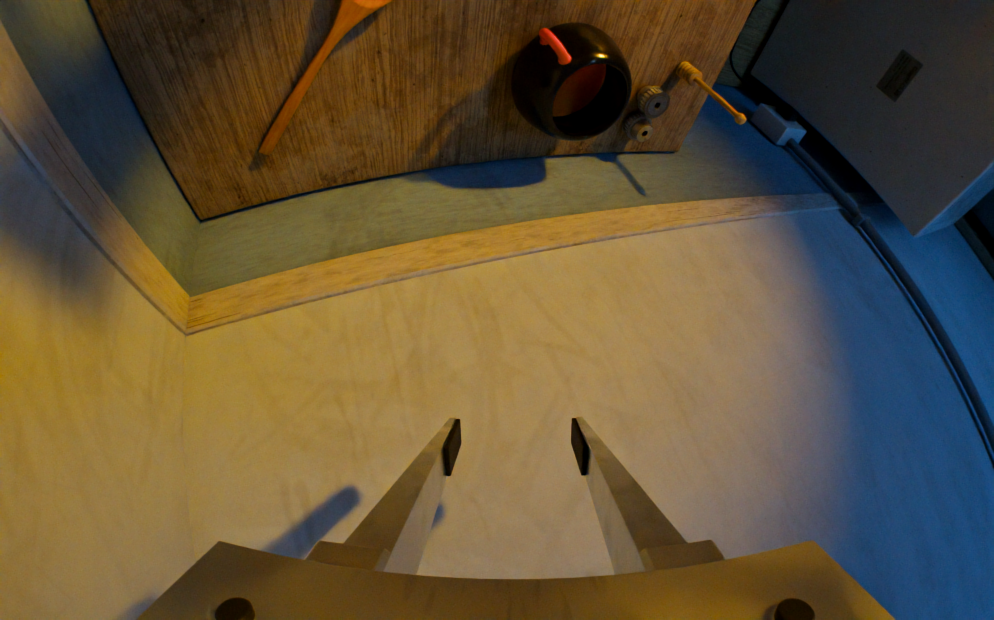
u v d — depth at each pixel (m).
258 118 0.260
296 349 0.272
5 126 0.075
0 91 0.066
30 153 0.094
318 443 0.241
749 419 0.299
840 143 0.554
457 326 0.303
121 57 0.157
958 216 0.541
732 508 0.257
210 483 0.212
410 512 0.093
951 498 0.279
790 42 0.561
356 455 0.242
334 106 0.283
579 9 0.273
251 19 0.190
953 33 0.269
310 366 0.268
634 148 0.460
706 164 0.499
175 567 0.161
